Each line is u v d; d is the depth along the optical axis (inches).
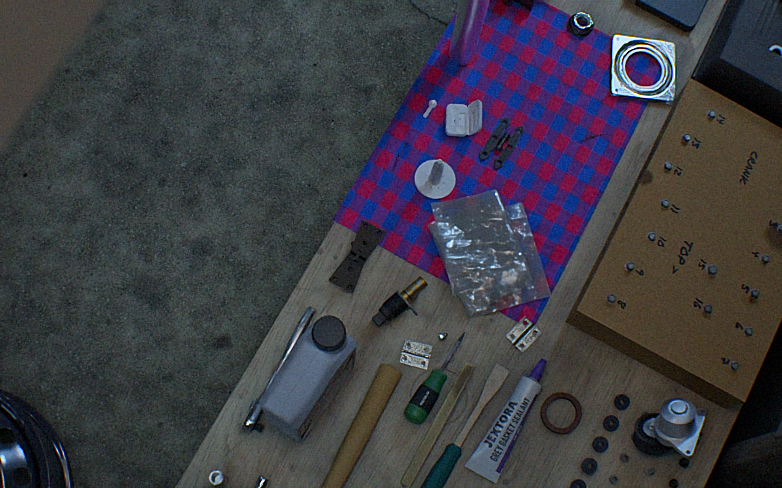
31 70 9.71
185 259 95.62
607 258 59.89
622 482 59.02
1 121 9.64
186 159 98.49
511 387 60.76
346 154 98.59
